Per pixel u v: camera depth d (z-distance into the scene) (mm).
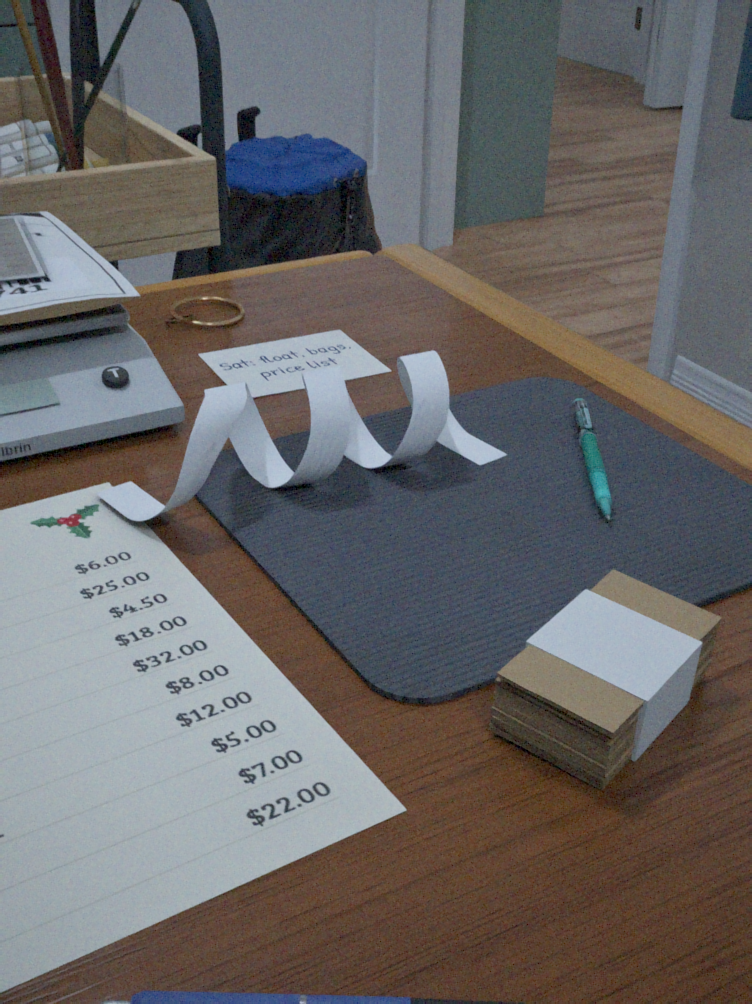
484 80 3268
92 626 532
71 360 698
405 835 429
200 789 446
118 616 538
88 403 675
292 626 535
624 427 702
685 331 2421
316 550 582
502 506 622
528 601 549
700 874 416
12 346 708
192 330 824
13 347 707
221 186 952
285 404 728
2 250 725
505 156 3410
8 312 669
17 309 672
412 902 403
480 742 472
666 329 2444
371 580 561
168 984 374
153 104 2728
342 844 425
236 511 612
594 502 627
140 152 1026
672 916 400
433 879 412
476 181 3399
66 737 469
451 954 386
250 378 757
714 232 2290
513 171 3446
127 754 462
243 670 507
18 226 763
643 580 566
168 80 2720
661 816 440
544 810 441
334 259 957
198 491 629
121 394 685
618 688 454
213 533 600
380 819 435
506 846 426
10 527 601
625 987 376
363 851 422
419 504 622
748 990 376
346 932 392
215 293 885
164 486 640
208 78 910
